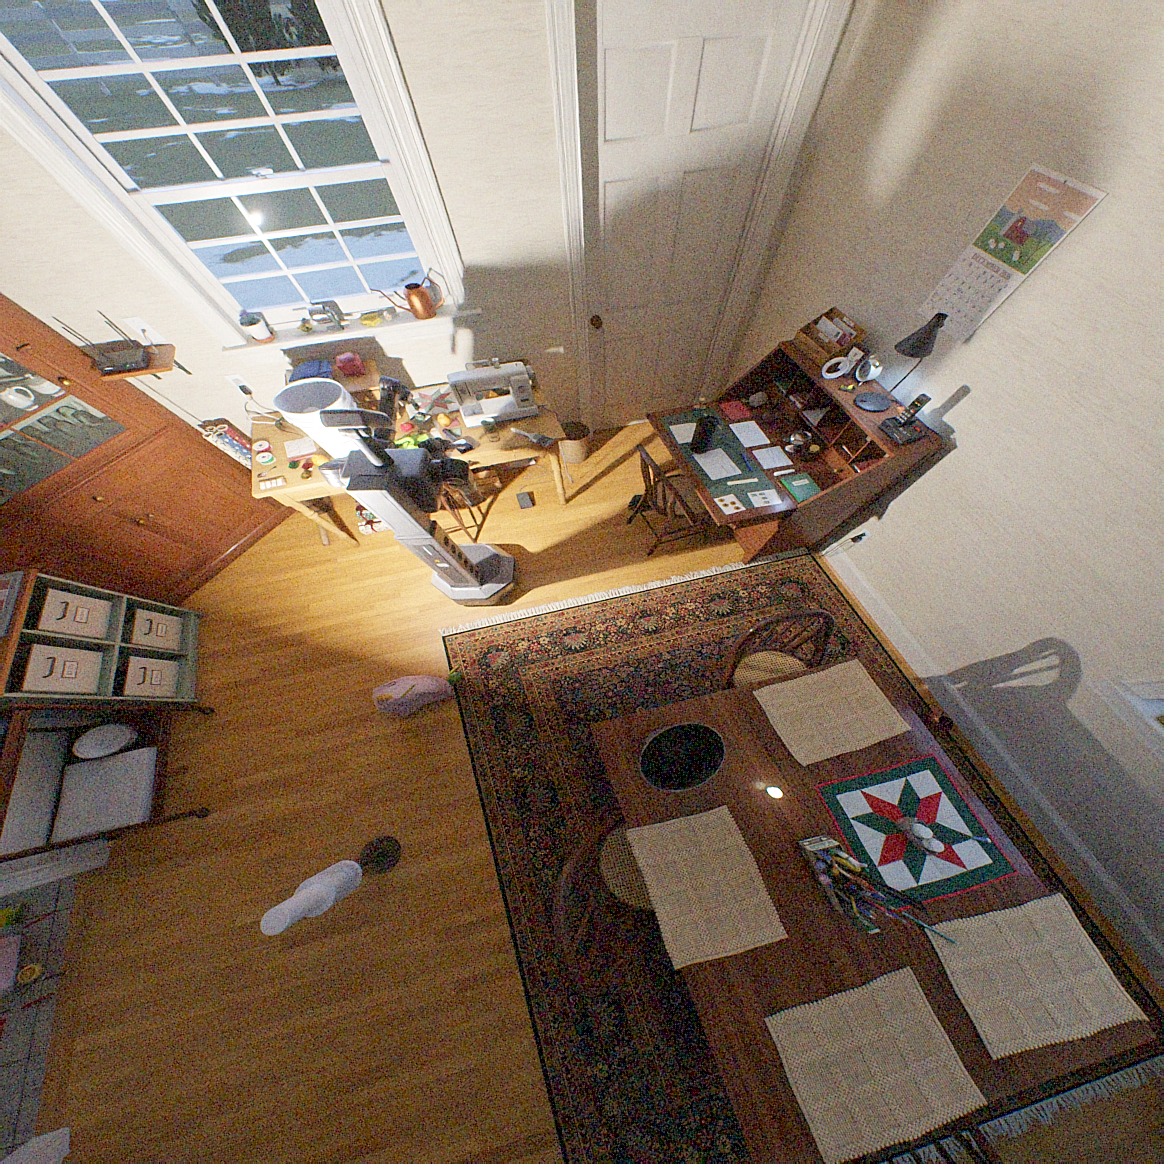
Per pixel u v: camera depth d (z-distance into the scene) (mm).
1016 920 1157
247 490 2467
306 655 2316
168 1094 1525
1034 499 1404
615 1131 1459
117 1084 1540
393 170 1473
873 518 2088
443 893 1794
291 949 1714
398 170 1473
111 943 1734
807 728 1405
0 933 1758
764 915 1172
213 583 2547
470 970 1673
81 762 1812
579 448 2781
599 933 1208
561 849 1858
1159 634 1233
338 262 1703
